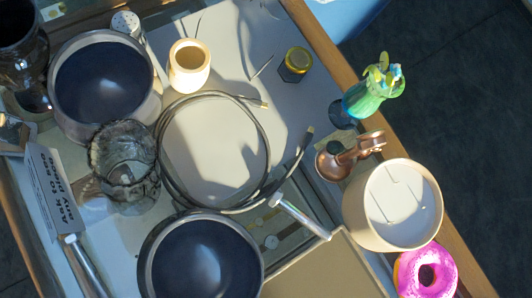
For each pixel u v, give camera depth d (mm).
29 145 481
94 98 583
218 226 527
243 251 517
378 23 1978
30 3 428
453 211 1637
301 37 722
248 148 615
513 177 1777
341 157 586
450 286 551
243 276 507
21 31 493
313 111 665
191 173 580
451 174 1711
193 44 579
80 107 569
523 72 2080
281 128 641
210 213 444
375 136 502
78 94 573
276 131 637
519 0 2257
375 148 551
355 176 622
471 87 1946
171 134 598
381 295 555
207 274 517
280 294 529
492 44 2110
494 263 1572
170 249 516
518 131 1899
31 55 447
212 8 707
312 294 537
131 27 559
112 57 586
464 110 1875
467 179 1718
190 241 528
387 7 2038
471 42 2077
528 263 1604
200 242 531
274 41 706
